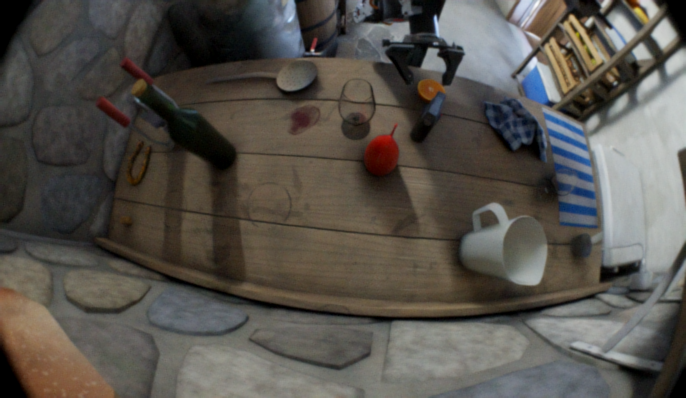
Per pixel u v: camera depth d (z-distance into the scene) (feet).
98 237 1.430
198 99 1.795
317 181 1.636
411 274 1.516
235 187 1.631
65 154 0.917
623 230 1.638
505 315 1.336
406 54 1.172
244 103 1.768
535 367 0.516
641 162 1.768
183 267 1.467
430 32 1.085
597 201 1.602
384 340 1.019
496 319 1.245
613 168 1.807
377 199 1.611
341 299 1.416
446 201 1.607
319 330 1.032
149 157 1.686
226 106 1.767
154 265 1.323
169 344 0.569
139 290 0.891
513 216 1.583
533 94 4.436
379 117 1.729
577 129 1.760
